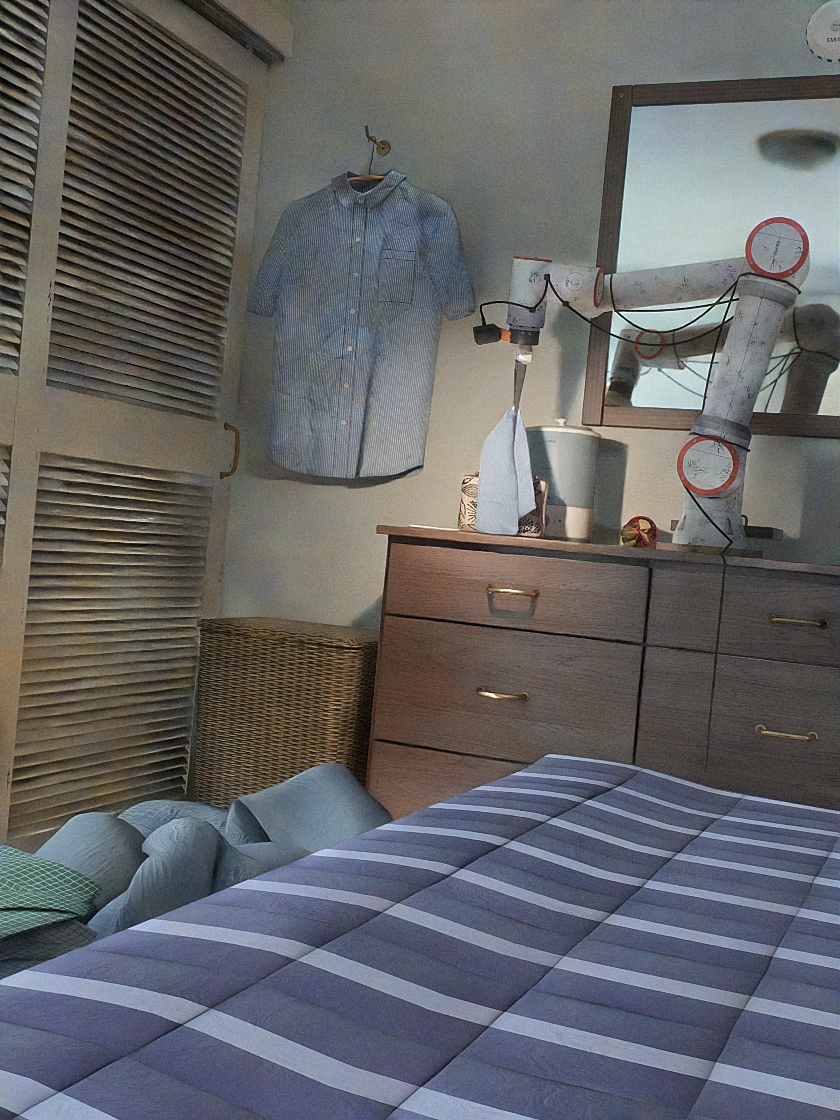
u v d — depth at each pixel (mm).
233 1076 555
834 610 2441
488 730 2701
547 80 3159
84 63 2784
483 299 3212
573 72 3134
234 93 3362
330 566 3360
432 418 3258
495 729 2695
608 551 2595
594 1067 613
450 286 3091
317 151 3398
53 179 2666
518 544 2668
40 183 2632
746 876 1019
